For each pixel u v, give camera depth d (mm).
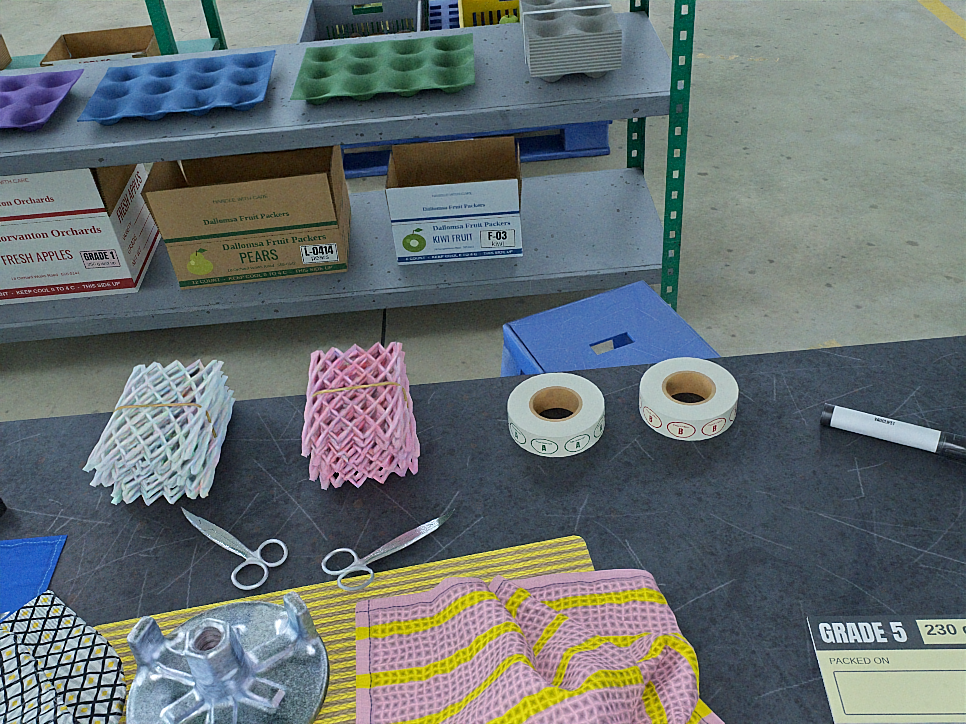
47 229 2131
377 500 729
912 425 724
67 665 623
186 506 739
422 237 2207
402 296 2176
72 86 2176
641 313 1552
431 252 2234
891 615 612
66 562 704
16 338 2197
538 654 581
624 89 1932
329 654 619
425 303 2192
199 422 740
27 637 647
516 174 2283
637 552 671
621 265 2182
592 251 2237
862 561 650
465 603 618
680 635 599
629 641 599
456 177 2328
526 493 723
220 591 672
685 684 547
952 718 555
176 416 765
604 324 1537
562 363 1467
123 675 616
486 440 771
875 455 726
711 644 608
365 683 597
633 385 810
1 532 732
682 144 1965
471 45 2102
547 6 2042
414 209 2157
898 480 704
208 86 2088
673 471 729
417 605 641
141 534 720
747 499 701
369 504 726
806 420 761
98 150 1913
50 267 2194
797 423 759
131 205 2260
